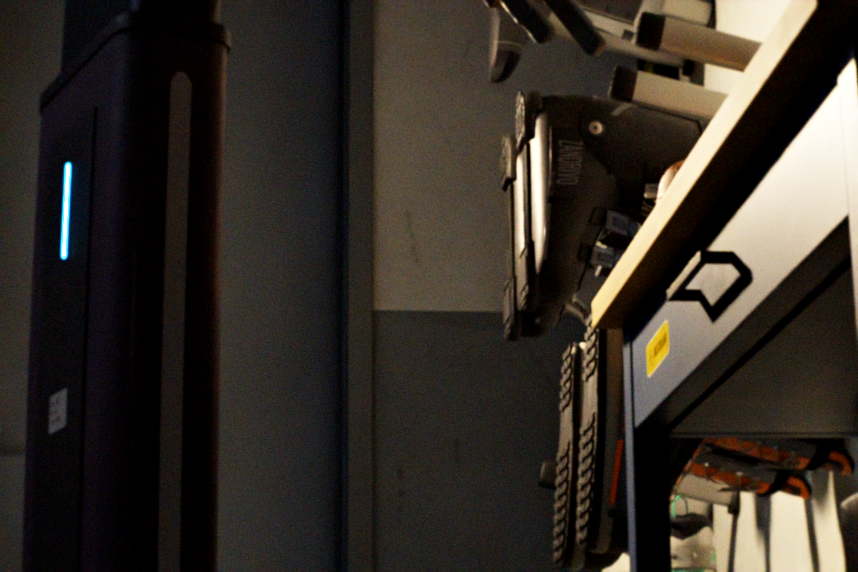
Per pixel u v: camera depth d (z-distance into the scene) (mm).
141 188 1518
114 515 1451
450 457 3885
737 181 1632
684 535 2723
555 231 2678
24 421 4073
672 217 1735
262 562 4039
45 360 1620
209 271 1530
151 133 1531
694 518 2731
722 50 2404
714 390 1852
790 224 1446
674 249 1836
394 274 3974
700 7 3249
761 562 2884
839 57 1312
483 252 4002
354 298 3939
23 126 4243
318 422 4127
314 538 4062
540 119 2734
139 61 1545
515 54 3180
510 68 3182
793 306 1539
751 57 2405
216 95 1571
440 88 4088
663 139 2725
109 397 1478
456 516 3855
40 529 1581
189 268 1520
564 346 3964
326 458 4108
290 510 4073
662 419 2000
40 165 1713
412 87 4083
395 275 3974
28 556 1612
